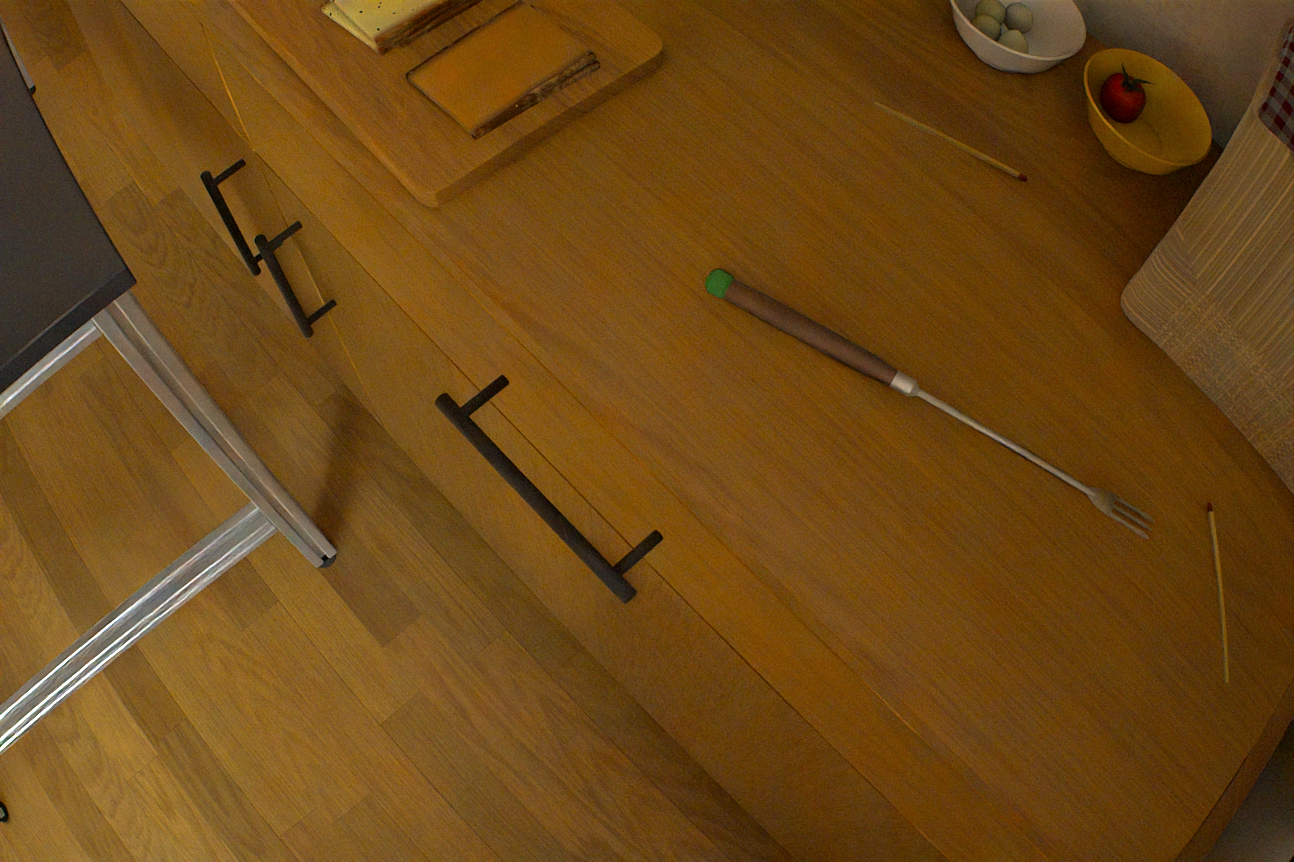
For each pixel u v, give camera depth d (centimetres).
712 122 56.3
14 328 62.9
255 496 102.9
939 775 45.9
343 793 117.1
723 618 57.7
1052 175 55.4
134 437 136.4
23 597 125.9
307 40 57.1
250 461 97.3
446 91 53.9
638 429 48.6
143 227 151.5
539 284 51.8
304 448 136.1
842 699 50.1
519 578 129.0
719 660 66.1
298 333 143.4
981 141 56.2
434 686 123.1
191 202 153.3
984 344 50.6
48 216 66.8
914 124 56.3
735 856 114.6
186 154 113.6
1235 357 45.2
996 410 49.1
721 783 108.3
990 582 45.4
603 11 57.8
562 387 51.9
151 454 135.4
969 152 55.7
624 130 56.0
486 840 115.2
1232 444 48.3
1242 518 46.5
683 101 56.9
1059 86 58.5
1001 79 58.4
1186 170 56.1
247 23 60.1
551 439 61.2
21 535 129.8
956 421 48.8
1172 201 55.0
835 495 47.2
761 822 106.3
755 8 60.3
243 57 59.4
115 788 115.5
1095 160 56.0
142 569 128.4
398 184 54.4
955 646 44.2
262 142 71.7
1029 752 42.0
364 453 135.9
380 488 133.8
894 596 45.2
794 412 49.0
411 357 79.8
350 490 133.7
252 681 122.7
